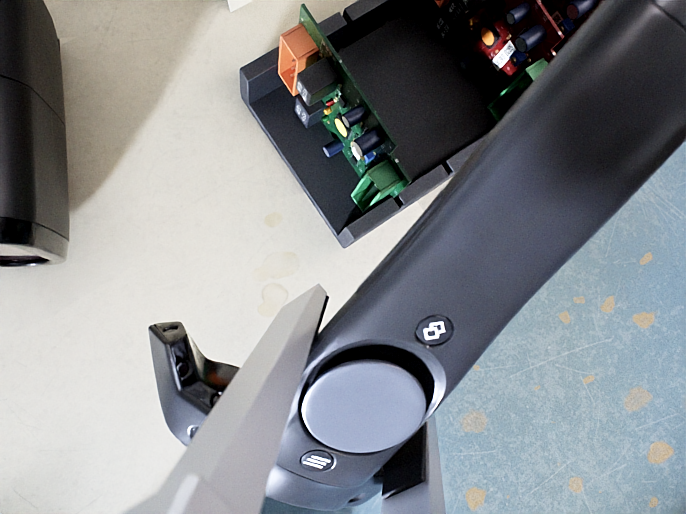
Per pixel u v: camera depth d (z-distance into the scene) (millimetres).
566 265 310
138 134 284
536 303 305
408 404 163
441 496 168
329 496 193
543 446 296
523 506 290
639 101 122
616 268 315
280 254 288
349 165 294
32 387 262
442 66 310
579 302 309
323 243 292
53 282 269
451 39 309
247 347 279
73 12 286
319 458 174
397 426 168
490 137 134
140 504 99
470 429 290
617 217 319
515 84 280
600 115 123
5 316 264
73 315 269
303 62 242
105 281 273
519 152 128
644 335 312
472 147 277
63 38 284
